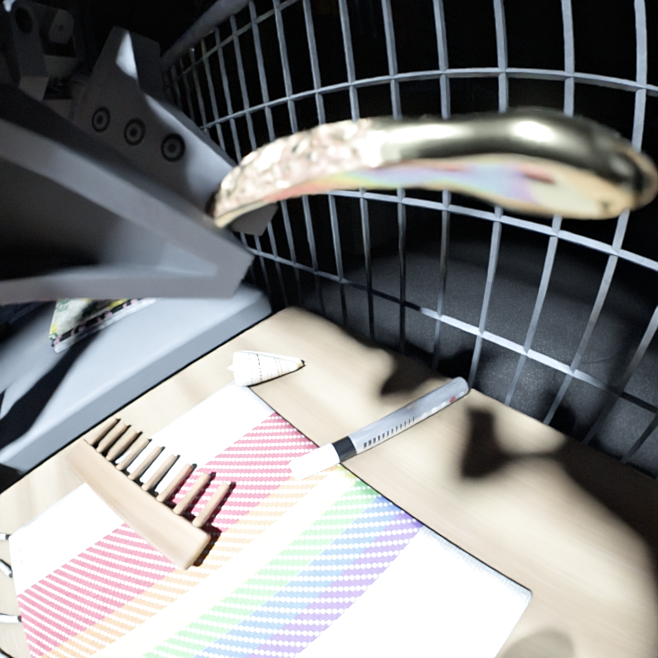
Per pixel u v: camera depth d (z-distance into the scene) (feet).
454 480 0.592
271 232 1.612
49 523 0.519
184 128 0.231
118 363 1.046
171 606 0.412
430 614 0.384
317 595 0.436
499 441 0.646
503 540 0.469
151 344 1.121
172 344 1.114
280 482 0.629
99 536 0.514
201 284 0.175
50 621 0.327
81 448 0.695
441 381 0.821
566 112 0.493
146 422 0.804
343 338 1.019
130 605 0.402
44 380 1.009
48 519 0.528
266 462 0.673
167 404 0.857
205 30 1.061
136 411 0.841
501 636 0.326
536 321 0.822
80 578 0.426
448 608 0.387
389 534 0.515
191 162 0.248
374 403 0.791
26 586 0.374
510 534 0.475
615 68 11.798
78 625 0.340
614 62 11.005
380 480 0.619
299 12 14.283
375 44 22.159
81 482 0.636
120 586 0.430
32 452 0.775
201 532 0.511
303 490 0.610
